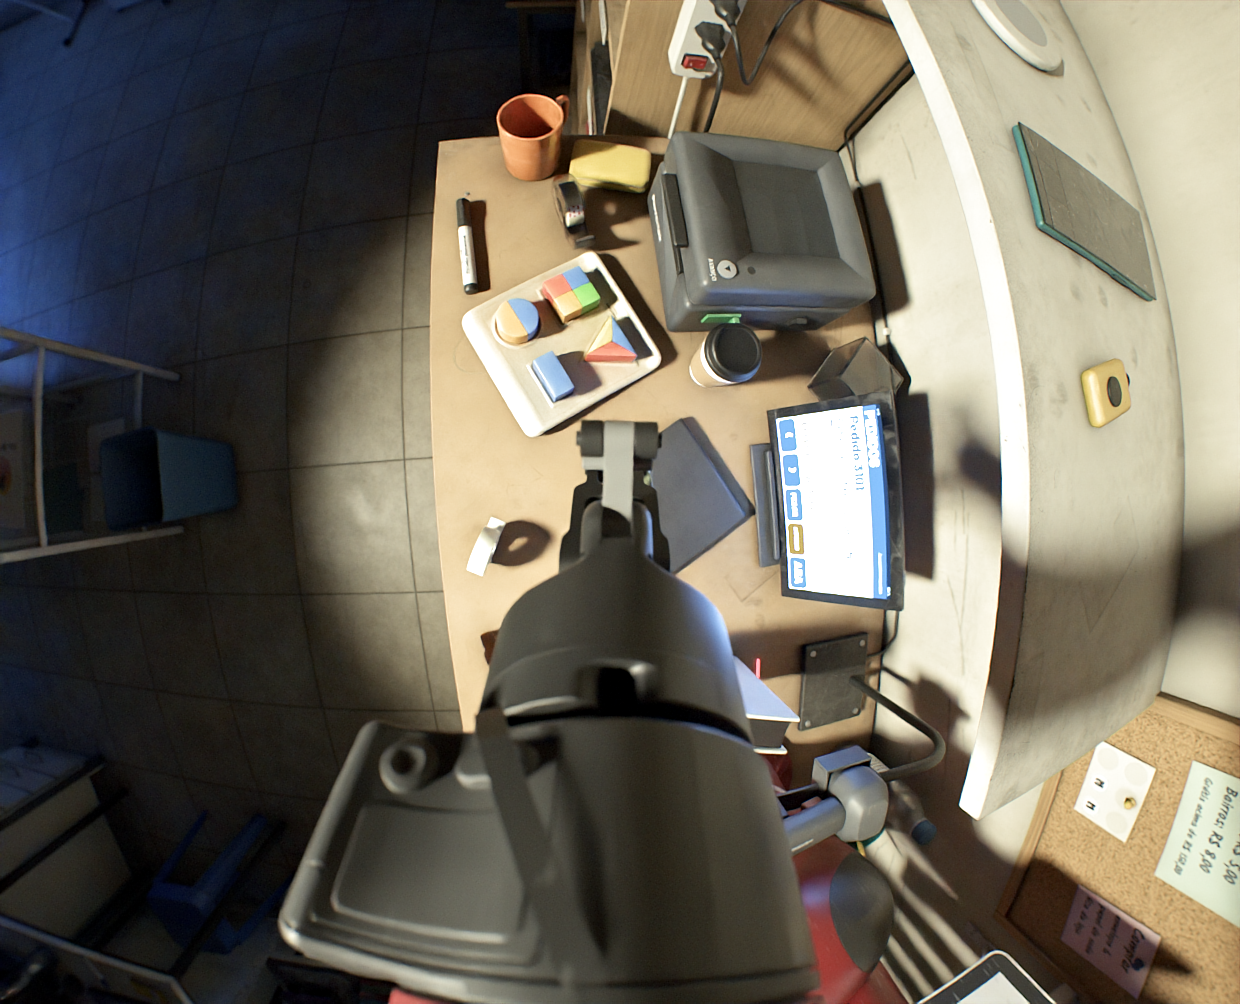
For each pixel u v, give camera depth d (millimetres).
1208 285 158
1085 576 177
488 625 537
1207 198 141
